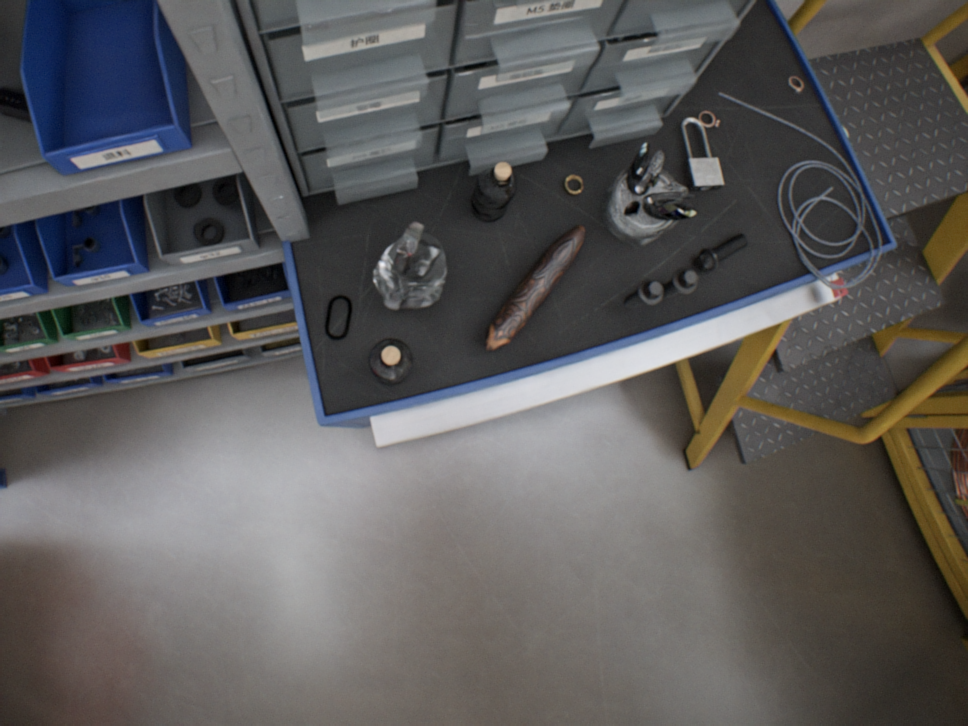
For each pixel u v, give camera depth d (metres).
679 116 0.724
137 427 1.453
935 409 1.187
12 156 0.451
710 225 0.670
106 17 0.496
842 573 1.277
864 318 1.049
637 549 1.329
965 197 0.981
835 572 1.279
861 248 0.655
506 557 1.334
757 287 0.641
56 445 1.427
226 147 0.455
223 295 0.910
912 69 0.984
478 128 0.626
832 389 1.229
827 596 1.258
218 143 0.456
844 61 0.987
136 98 0.465
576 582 1.304
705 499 1.368
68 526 1.348
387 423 0.663
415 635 1.263
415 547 1.347
